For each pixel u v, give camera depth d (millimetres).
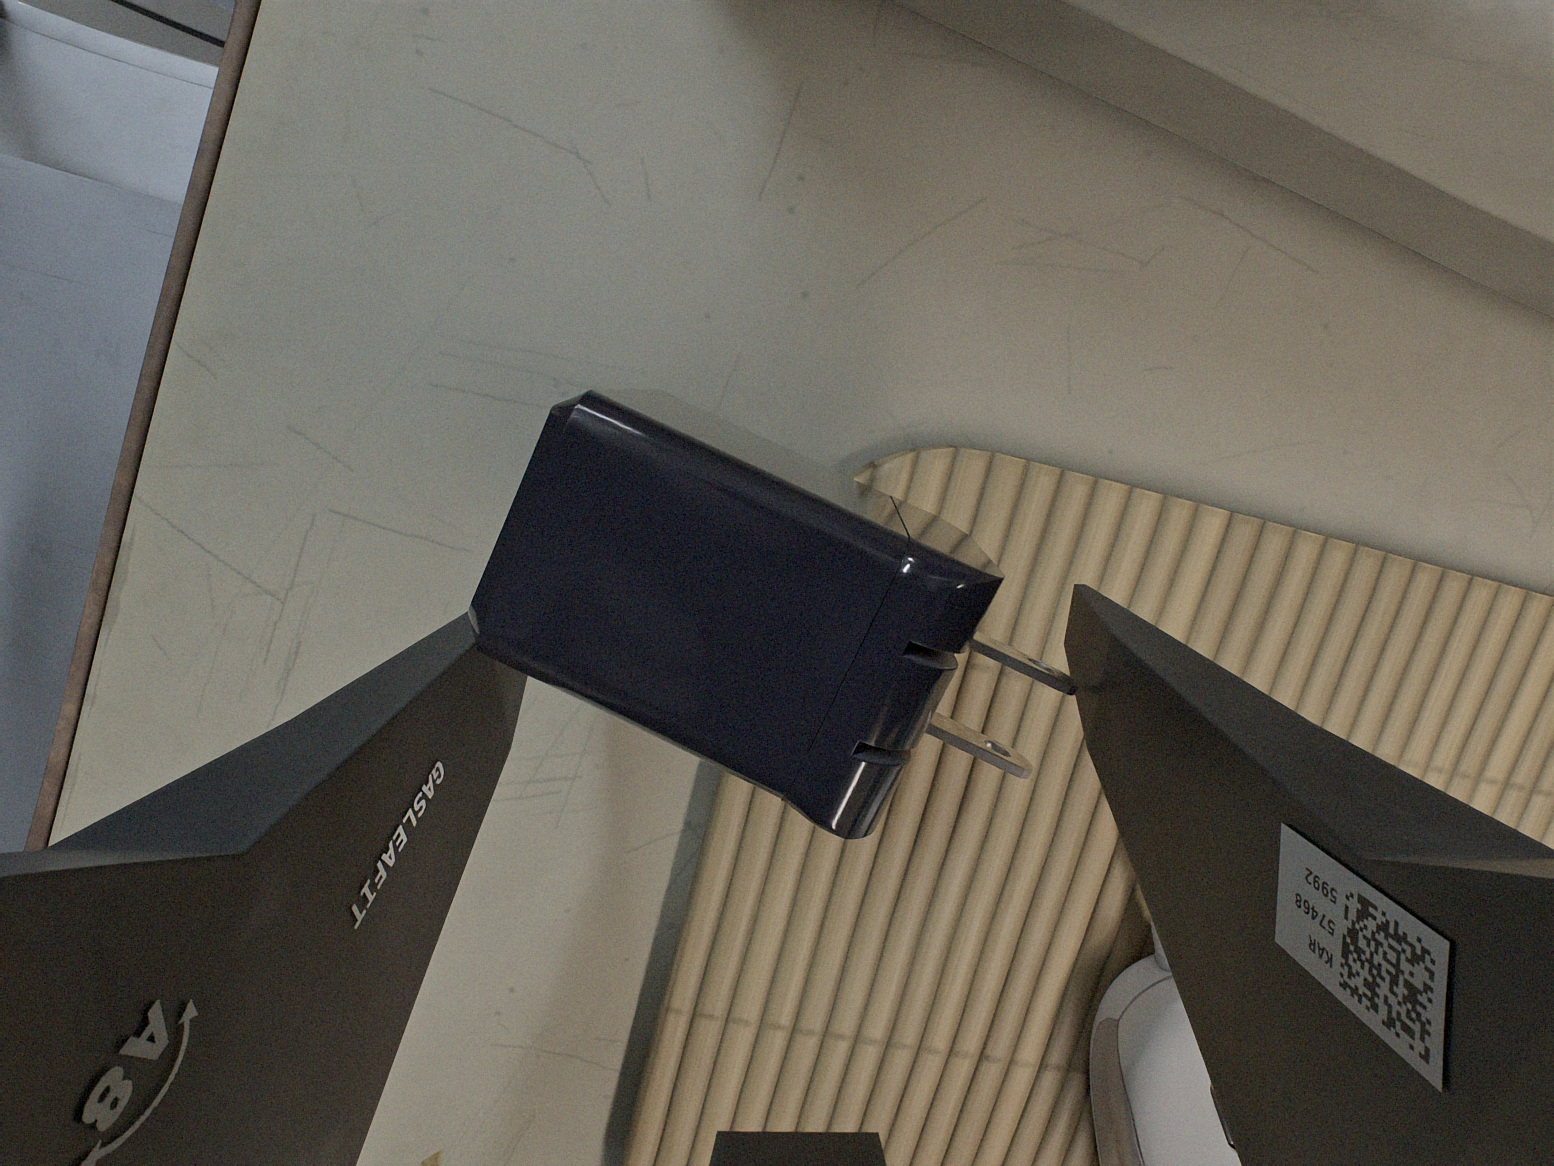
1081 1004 170
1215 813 91
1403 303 153
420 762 98
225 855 70
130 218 623
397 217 135
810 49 136
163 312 135
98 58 689
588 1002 165
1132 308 148
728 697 102
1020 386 149
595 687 103
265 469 140
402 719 94
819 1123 170
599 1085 168
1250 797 85
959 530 135
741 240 140
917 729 105
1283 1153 83
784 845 157
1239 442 155
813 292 143
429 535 145
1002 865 162
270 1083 77
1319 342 153
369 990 91
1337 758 84
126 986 62
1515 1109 59
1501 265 131
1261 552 155
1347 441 157
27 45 684
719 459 99
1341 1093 75
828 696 101
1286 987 81
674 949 163
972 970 166
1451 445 159
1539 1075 57
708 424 121
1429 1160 67
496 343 140
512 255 137
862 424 148
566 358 141
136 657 144
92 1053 60
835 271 142
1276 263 149
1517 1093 59
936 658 106
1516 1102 59
